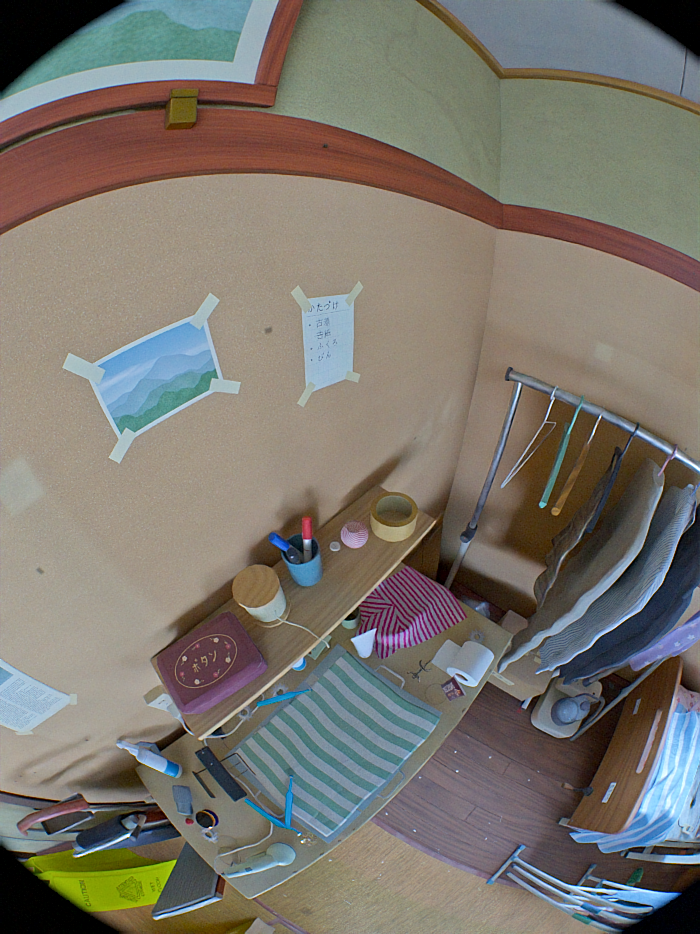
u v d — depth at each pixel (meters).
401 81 0.214
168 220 0.189
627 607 0.428
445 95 0.276
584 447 0.576
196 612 0.459
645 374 0.594
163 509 0.342
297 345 0.404
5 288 0.090
